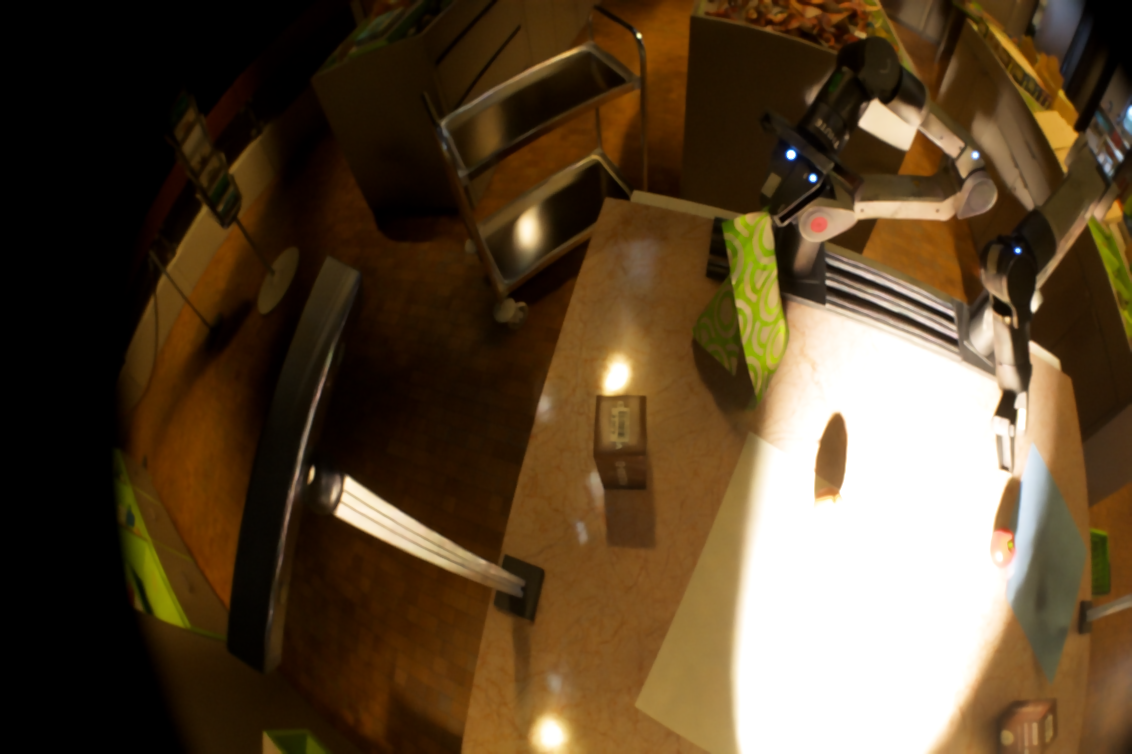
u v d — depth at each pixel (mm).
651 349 648
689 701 483
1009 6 2261
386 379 1642
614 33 2669
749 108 1314
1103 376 903
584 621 516
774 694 483
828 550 547
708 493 575
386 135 1565
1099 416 922
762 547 550
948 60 3168
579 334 657
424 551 271
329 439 1539
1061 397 640
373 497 206
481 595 1359
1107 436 915
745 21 1195
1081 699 403
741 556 546
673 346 651
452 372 1652
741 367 640
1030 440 603
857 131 1241
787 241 623
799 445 599
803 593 528
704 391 626
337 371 170
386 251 1907
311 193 2190
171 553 938
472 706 469
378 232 1964
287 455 132
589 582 533
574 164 1769
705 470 586
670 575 538
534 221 1657
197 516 1331
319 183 2221
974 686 461
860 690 478
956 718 447
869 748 448
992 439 603
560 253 1599
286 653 1187
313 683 1165
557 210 1677
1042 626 476
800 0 1106
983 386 640
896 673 482
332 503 167
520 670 491
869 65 350
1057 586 498
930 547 543
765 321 524
